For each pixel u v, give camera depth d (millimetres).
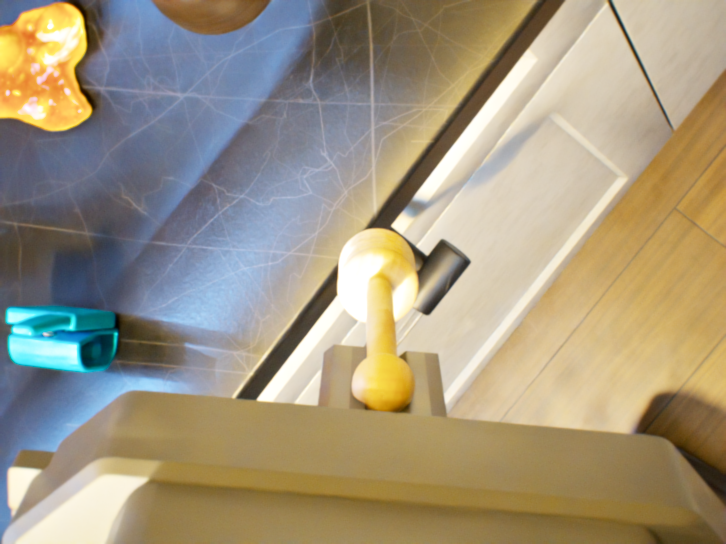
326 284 525
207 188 539
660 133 1203
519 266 1111
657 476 204
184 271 542
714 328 1368
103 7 554
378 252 326
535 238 1078
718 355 1367
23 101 561
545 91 713
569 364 1411
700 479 218
